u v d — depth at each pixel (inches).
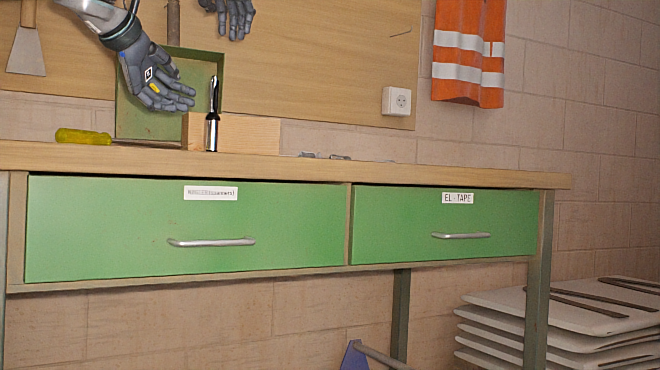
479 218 50.58
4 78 50.01
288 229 40.61
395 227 45.67
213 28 59.73
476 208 50.33
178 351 60.05
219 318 62.30
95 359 55.74
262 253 39.62
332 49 67.44
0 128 50.76
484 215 50.89
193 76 56.45
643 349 65.87
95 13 31.81
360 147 71.16
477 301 72.38
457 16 73.33
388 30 71.62
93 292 55.40
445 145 78.57
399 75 72.81
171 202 36.15
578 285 82.19
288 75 64.54
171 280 37.04
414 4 73.62
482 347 71.63
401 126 73.31
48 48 51.72
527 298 56.54
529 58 86.82
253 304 64.36
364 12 69.61
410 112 73.99
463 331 81.81
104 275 34.22
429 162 77.18
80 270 33.50
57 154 31.60
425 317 77.92
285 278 66.37
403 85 73.21
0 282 31.45
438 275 78.86
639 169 103.44
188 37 58.39
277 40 63.65
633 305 69.66
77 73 53.07
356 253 43.78
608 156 98.36
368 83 70.34
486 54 77.92
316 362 69.05
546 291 55.93
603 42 96.32
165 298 59.11
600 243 98.16
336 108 68.06
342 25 68.03
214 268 37.83
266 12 62.81
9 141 30.39
